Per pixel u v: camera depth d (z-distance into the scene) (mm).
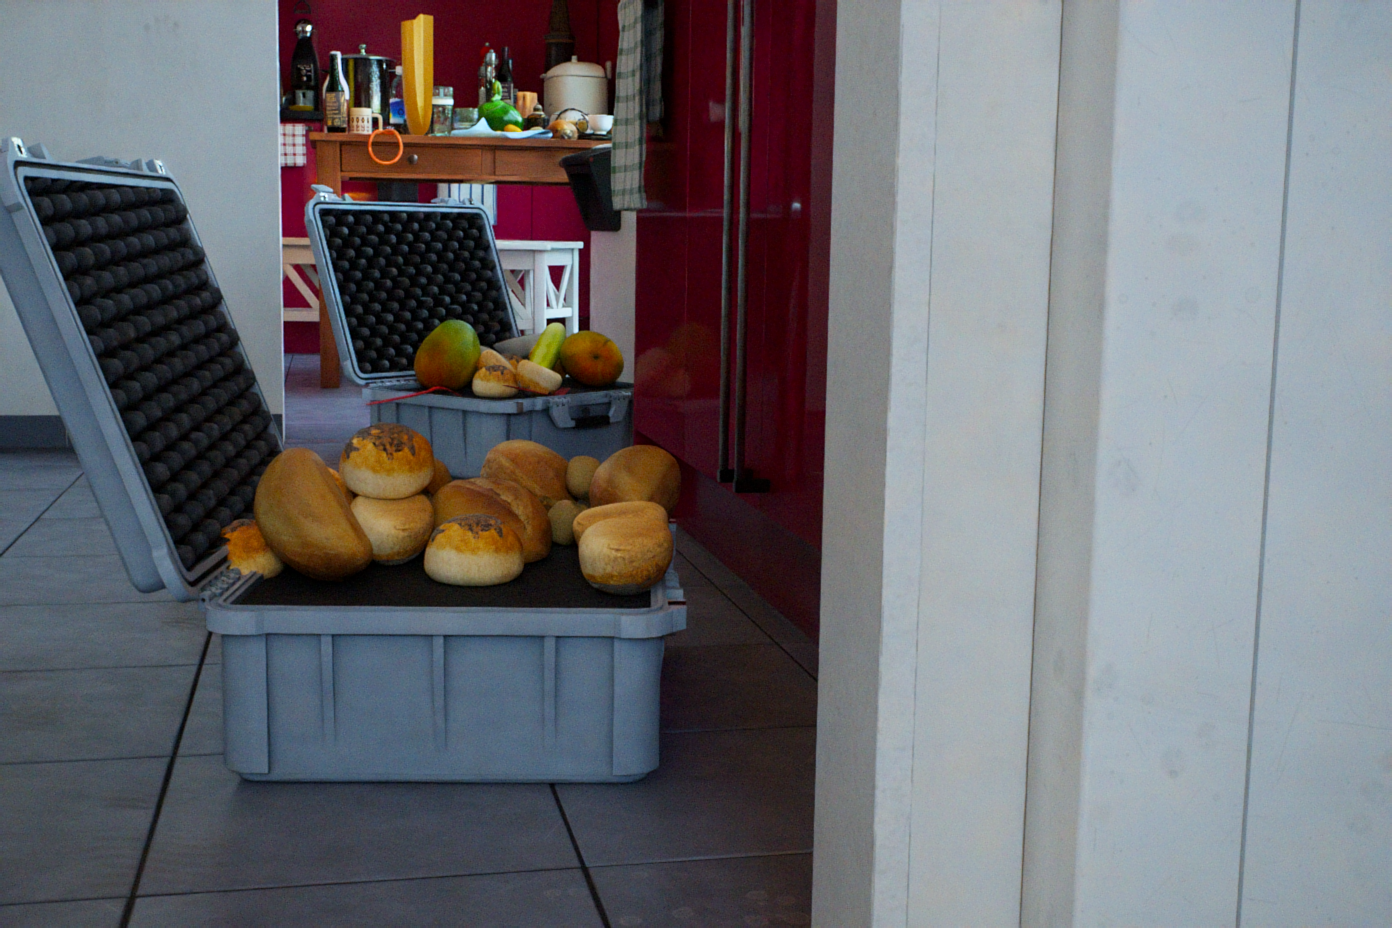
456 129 5539
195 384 1655
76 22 3542
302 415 4340
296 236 6243
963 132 790
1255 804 801
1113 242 746
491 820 1391
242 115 3639
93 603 2160
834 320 883
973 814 841
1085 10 766
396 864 1291
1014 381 814
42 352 1407
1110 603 769
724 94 2160
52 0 3526
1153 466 764
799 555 2041
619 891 1246
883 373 805
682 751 1586
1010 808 845
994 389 812
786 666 1904
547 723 1465
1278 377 772
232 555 1581
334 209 3505
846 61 857
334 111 4949
